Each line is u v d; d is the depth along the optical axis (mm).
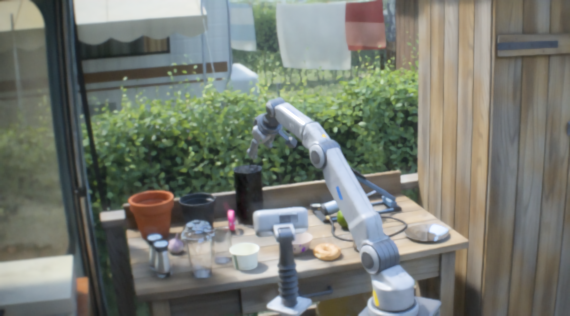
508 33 2101
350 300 2501
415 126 5409
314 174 4930
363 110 4955
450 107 2395
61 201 4393
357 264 2043
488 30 2108
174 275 1925
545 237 2346
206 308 1912
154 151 4394
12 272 1919
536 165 2257
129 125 4299
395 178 2651
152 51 6882
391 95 5067
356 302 2502
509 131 2182
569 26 2190
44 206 4078
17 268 1950
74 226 2241
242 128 4591
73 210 2227
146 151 4387
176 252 2068
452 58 2346
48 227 4137
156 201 2256
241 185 2287
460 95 2320
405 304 1556
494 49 2095
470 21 2205
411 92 5210
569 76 2233
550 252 2372
